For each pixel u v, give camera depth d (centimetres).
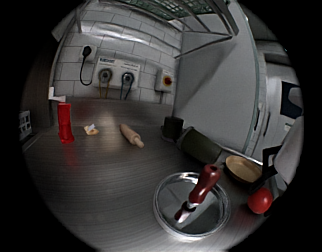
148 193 13.1
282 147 5.1
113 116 45.3
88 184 10.8
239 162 22.9
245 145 28.6
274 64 42.5
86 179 11.6
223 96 37.9
